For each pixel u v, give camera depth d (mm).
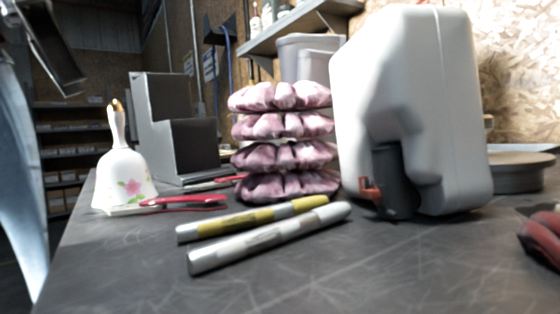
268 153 316
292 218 212
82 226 289
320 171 341
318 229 225
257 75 1469
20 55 3842
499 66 596
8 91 198
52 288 165
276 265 173
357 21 893
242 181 342
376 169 240
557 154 525
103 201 369
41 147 3953
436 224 220
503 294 128
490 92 614
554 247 141
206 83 2144
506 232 195
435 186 223
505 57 585
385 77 221
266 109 337
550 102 535
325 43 471
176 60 2813
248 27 1388
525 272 144
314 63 430
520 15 558
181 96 580
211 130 521
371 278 150
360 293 137
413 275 150
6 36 198
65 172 3864
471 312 118
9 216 206
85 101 4250
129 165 383
